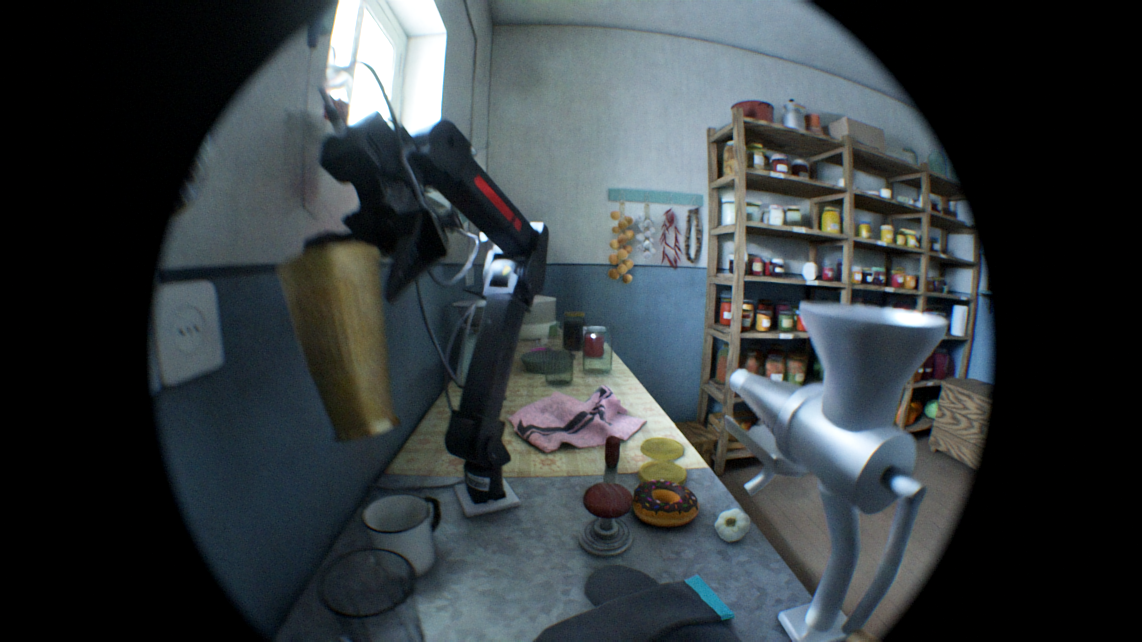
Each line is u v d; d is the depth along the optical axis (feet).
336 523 1.657
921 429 7.477
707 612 1.150
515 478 2.220
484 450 1.765
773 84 6.854
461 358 1.902
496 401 1.876
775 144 6.678
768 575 1.355
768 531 5.331
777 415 1.061
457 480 2.167
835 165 7.330
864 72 6.286
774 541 5.076
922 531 4.537
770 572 1.371
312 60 1.246
